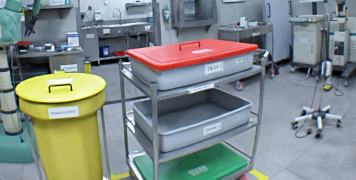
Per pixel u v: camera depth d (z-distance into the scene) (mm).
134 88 3578
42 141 998
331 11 2862
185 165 1236
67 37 2808
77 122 1002
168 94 968
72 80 1179
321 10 3067
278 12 3542
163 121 1346
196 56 1081
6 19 1699
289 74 3091
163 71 1009
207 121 1047
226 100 1387
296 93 2342
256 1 3763
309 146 1252
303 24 2995
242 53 1139
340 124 1289
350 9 2490
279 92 2525
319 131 1313
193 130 1037
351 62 2201
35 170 1462
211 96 1551
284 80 2896
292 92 2408
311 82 2526
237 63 1128
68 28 2882
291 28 3641
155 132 941
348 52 2272
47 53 2274
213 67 1082
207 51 1168
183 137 1021
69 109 946
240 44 1245
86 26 5853
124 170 1512
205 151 1361
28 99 938
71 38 2659
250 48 1133
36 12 2359
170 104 1492
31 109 954
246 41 3650
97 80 1192
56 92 996
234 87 3070
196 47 1320
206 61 1049
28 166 1506
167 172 1188
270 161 1270
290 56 3578
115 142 1967
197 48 1285
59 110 933
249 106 1145
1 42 1681
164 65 990
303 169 1023
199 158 1289
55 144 963
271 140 1549
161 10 3236
